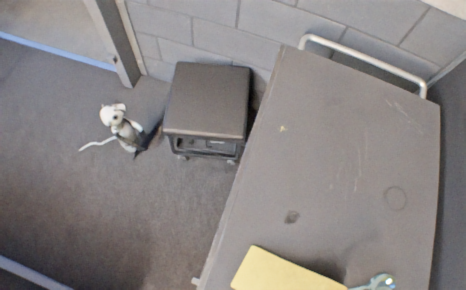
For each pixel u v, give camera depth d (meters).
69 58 1.665
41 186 1.367
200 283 0.575
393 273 0.601
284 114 0.717
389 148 0.717
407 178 0.692
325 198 0.650
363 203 0.655
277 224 0.617
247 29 1.091
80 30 1.754
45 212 1.323
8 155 1.401
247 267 0.563
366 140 0.718
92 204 1.372
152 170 1.473
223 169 1.519
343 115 0.736
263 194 0.638
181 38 1.262
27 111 1.506
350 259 0.604
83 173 1.422
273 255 0.568
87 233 1.317
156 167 1.482
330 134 0.711
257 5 0.963
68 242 1.288
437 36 0.812
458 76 0.814
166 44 1.337
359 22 0.884
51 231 1.294
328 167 0.678
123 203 1.394
